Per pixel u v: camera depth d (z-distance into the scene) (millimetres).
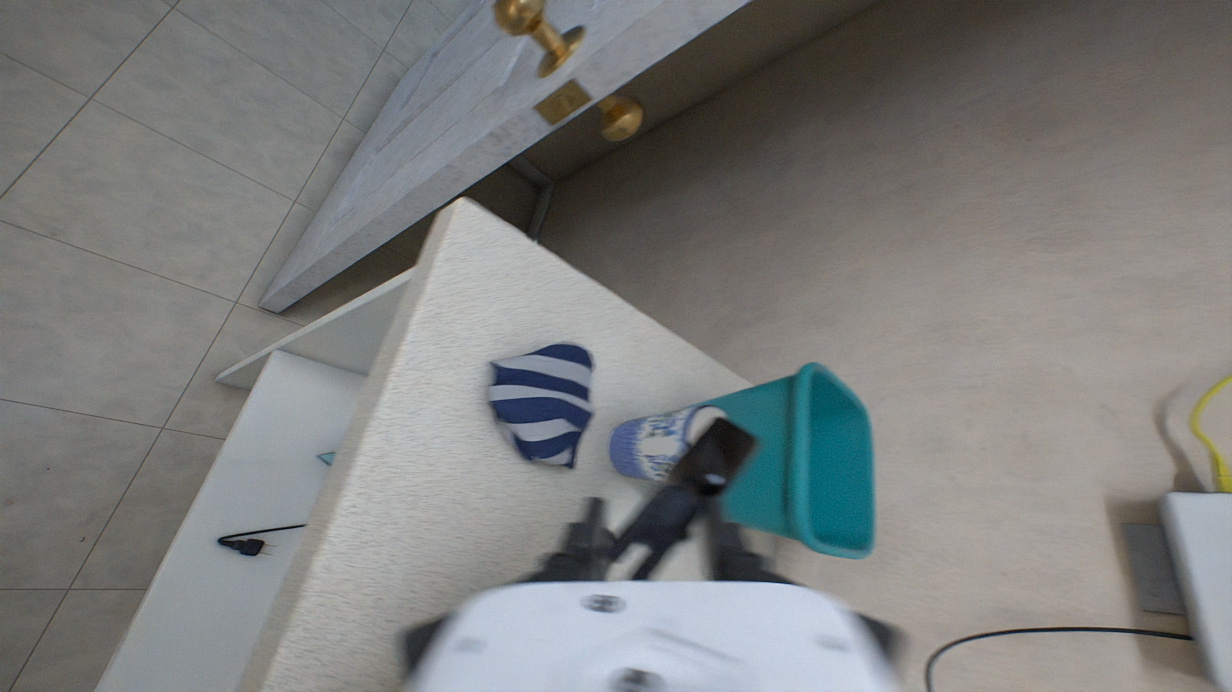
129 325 833
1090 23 702
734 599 121
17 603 705
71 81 819
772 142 1023
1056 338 568
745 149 1069
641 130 1375
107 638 766
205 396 897
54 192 787
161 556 825
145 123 885
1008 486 538
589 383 391
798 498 370
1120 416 505
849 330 735
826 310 774
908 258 724
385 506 282
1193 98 583
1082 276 578
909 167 789
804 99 1017
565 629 110
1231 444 450
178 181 909
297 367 701
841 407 535
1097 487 494
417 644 130
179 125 922
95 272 811
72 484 760
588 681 97
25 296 750
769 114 1068
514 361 348
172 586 573
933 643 522
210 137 956
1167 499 430
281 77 1069
